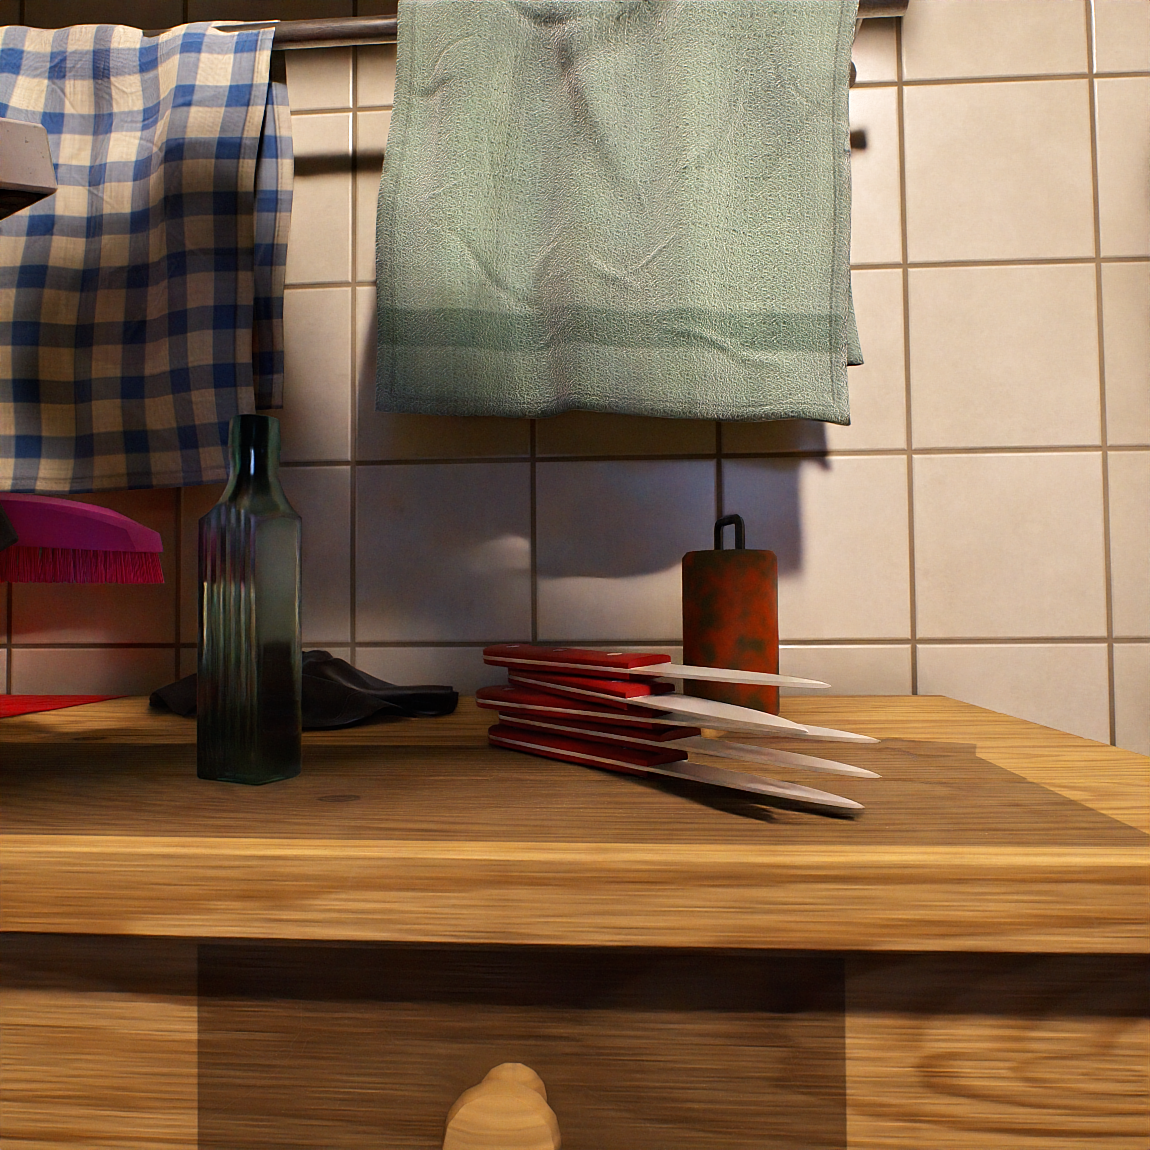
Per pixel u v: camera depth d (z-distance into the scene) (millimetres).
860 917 245
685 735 361
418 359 618
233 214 628
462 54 614
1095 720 673
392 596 716
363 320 725
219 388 622
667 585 700
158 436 639
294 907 257
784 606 693
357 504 720
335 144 732
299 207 733
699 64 602
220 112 633
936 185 695
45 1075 276
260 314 676
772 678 305
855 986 259
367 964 270
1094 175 687
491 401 622
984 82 695
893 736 465
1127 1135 252
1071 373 683
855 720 529
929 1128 256
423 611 713
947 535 686
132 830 281
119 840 269
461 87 612
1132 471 677
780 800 317
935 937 243
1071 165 688
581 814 299
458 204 612
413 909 254
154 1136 273
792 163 595
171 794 335
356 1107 268
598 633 703
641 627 700
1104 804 305
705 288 597
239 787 347
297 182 734
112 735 492
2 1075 277
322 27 639
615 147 613
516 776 365
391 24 635
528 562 709
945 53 698
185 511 731
